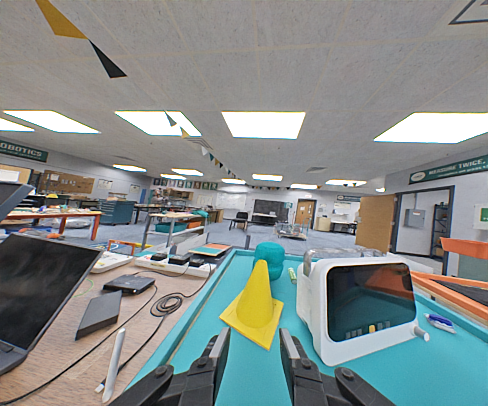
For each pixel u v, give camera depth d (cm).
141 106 171.6
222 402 9.0
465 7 69.9
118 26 92.2
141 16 85.9
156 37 96.3
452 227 201.0
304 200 663.0
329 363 11.6
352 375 5.6
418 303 22.1
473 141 176.0
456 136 168.9
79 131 260.9
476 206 173.2
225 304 17.9
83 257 27.1
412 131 167.7
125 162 474.5
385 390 10.4
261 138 221.0
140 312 30.8
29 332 21.5
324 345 11.8
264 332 14.2
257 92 133.9
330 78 113.1
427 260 283.4
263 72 113.6
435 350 14.1
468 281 31.6
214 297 19.1
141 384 5.2
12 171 244.2
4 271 27.3
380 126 165.1
